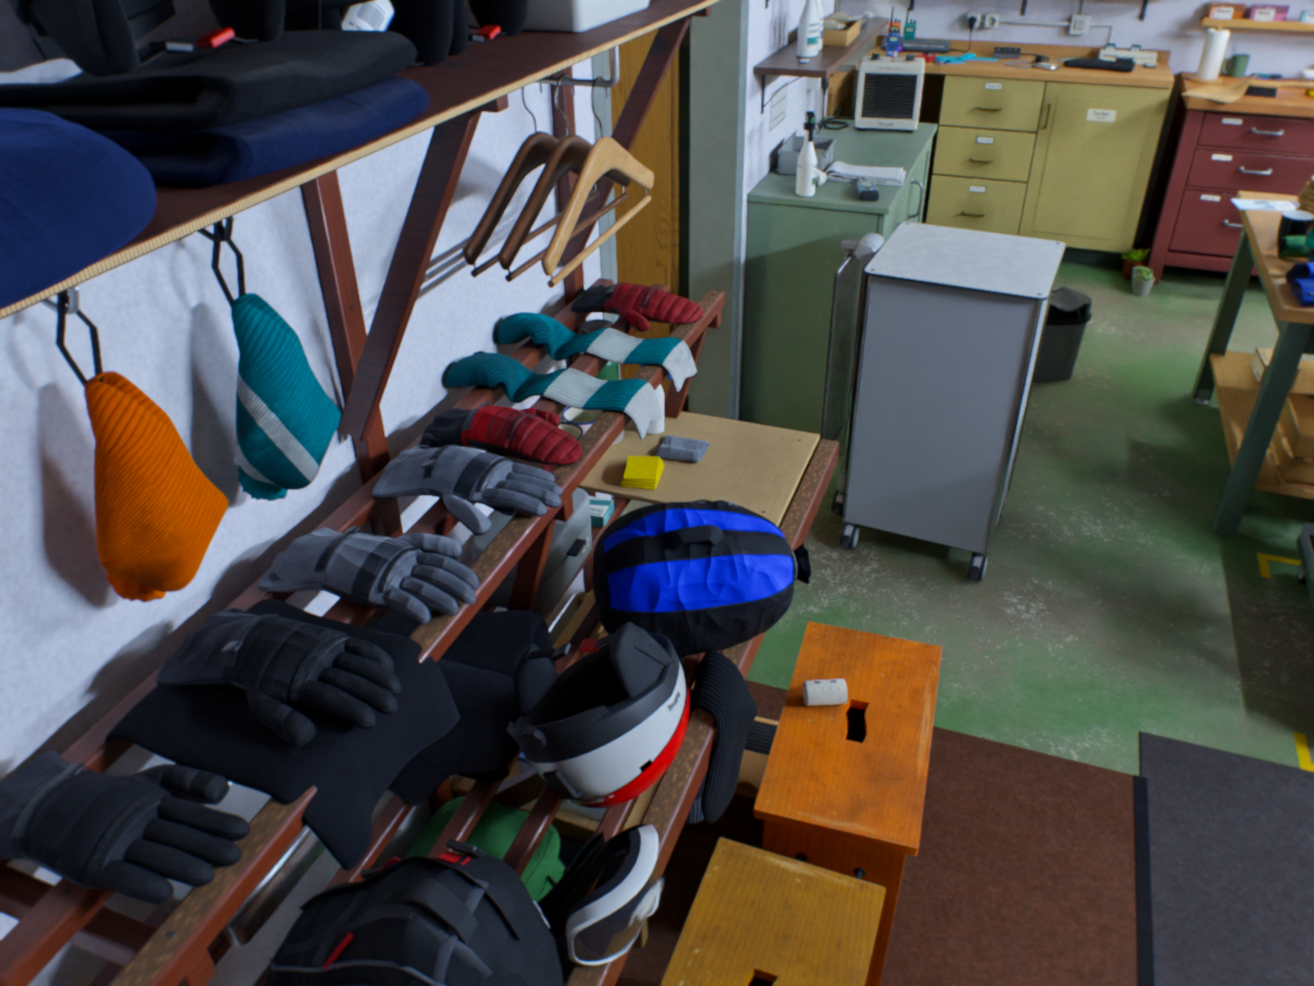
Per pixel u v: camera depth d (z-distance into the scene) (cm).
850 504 295.8
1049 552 300.1
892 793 169.1
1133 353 413.6
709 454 198.0
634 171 155.8
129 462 93.2
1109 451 348.5
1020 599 282.0
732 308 318.7
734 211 301.6
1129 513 316.7
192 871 83.6
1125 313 448.0
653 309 180.9
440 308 157.1
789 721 183.3
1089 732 239.9
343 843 95.3
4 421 90.8
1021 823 217.7
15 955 79.8
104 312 98.8
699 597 143.5
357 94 80.8
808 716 184.2
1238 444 314.2
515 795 173.9
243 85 68.5
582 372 164.9
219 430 116.7
